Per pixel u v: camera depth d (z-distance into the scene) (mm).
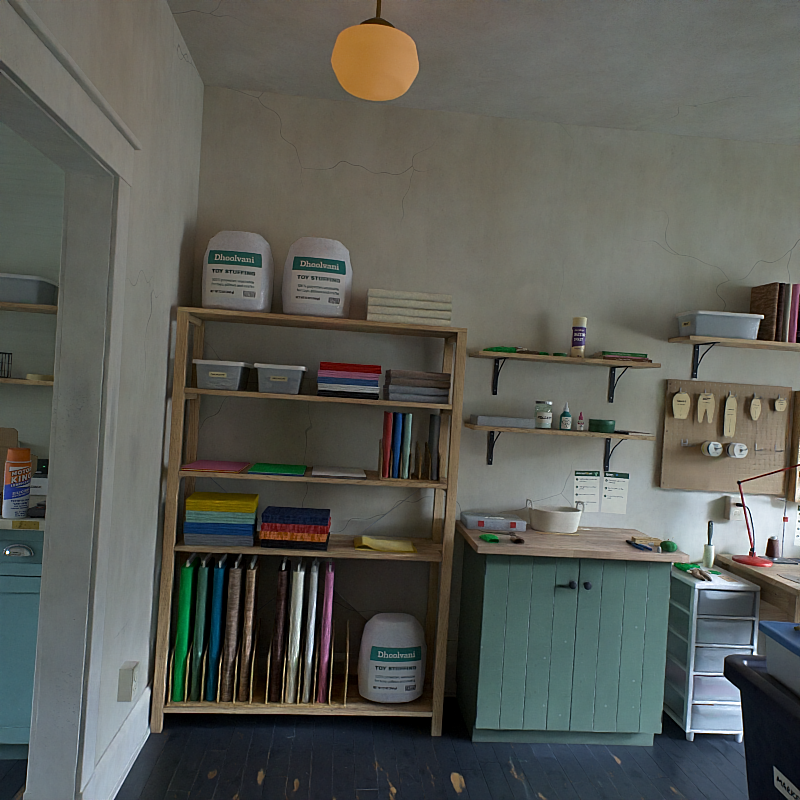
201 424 3194
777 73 2736
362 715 3061
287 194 3212
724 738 3089
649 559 2839
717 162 3407
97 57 1865
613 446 3385
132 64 2154
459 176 3287
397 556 2892
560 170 3333
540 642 2853
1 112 1585
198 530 2846
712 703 3017
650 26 2450
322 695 2915
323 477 2864
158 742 2739
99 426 2045
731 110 3086
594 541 3005
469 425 3190
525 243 3323
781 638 1583
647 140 3371
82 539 2044
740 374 3440
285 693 2912
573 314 3353
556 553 2801
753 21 2388
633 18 2406
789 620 2892
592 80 2875
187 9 2536
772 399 3432
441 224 3283
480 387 3316
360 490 3271
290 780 2532
